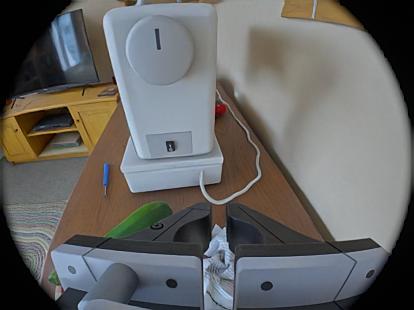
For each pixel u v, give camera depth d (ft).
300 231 0.956
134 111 0.808
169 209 0.910
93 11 4.079
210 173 1.120
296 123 1.217
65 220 0.996
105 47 4.744
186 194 1.163
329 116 0.914
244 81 2.090
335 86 0.842
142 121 0.846
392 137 0.585
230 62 2.531
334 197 0.931
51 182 4.510
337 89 0.833
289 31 1.127
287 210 1.065
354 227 0.800
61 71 4.186
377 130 0.651
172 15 0.596
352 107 0.762
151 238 0.231
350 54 0.714
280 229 0.250
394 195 0.588
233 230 0.304
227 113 2.070
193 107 0.840
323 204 1.021
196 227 0.294
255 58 1.718
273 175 1.294
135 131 0.879
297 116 1.196
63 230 0.945
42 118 4.910
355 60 0.695
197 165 1.074
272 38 1.355
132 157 1.053
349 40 0.697
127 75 0.704
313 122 1.046
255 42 1.663
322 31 0.847
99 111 4.443
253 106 1.917
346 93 0.783
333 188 0.935
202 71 0.741
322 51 0.882
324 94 0.926
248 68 1.924
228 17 2.340
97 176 1.287
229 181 1.250
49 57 3.890
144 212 0.852
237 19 2.026
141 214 0.846
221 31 2.782
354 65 0.707
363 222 0.746
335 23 0.746
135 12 0.573
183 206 1.092
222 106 1.928
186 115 0.861
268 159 1.433
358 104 0.727
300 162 1.218
